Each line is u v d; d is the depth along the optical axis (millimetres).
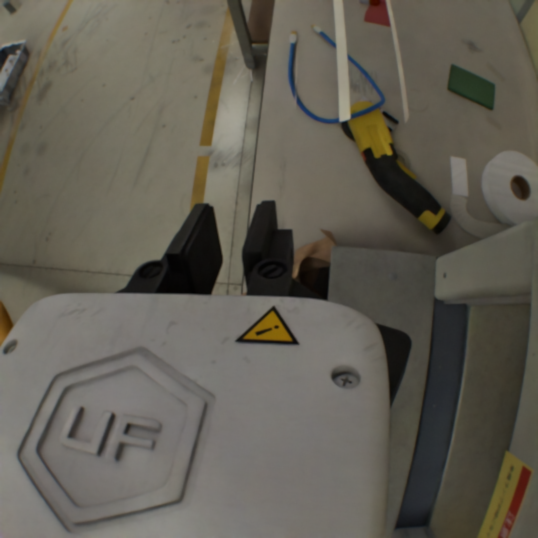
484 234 559
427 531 363
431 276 401
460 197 568
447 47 588
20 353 77
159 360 74
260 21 1261
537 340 182
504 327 387
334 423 60
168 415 63
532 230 197
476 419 383
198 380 68
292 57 607
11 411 63
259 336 76
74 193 1452
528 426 173
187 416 62
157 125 1435
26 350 78
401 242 574
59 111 1503
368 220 581
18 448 55
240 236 1366
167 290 125
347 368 70
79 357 74
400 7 604
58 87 1520
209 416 62
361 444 57
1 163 1524
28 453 54
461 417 385
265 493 50
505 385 382
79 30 1549
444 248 566
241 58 1424
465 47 585
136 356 73
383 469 54
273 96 612
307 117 603
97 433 58
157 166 1419
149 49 1477
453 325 406
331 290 411
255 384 67
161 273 122
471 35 585
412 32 597
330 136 597
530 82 566
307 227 590
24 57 1529
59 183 1466
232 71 1422
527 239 206
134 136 1442
